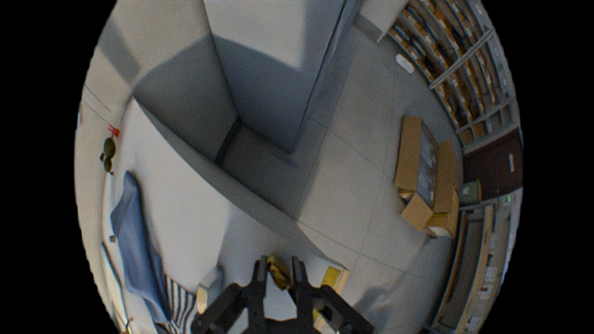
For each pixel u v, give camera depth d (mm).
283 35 278
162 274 118
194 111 465
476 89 732
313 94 410
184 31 234
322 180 988
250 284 99
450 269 1134
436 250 1103
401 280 956
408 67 1443
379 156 1115
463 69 952
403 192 1029
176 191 153
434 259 1077
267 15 241
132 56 100
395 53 1549
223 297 79
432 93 1651
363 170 1061
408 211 948
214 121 646
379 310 870
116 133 113
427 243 1084
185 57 295
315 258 173
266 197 905
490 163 760
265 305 149
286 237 185
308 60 312
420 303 939
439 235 961
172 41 212
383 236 998
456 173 909
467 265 787
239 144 931
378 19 1180
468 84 1009
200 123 538
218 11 251
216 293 119
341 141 1068
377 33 1346
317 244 906
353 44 1345
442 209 808
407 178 975
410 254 1019
